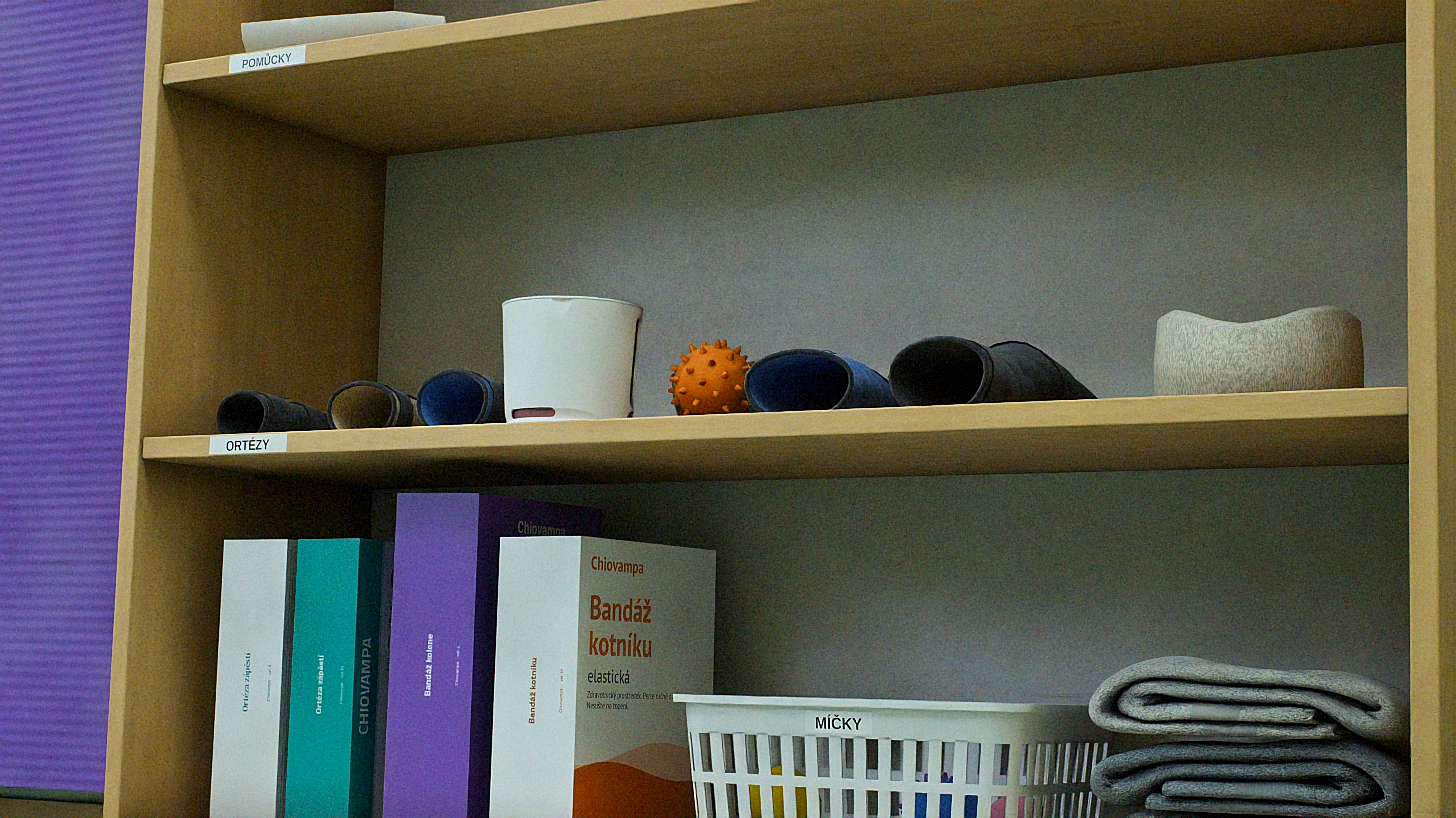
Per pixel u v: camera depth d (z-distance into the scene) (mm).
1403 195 1986
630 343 2052
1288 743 1745
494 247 2457
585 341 2023
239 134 2347
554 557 2050
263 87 2256
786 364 1968
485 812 2091
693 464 2126
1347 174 2012
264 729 2193
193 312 2283
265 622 2206
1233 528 2028
